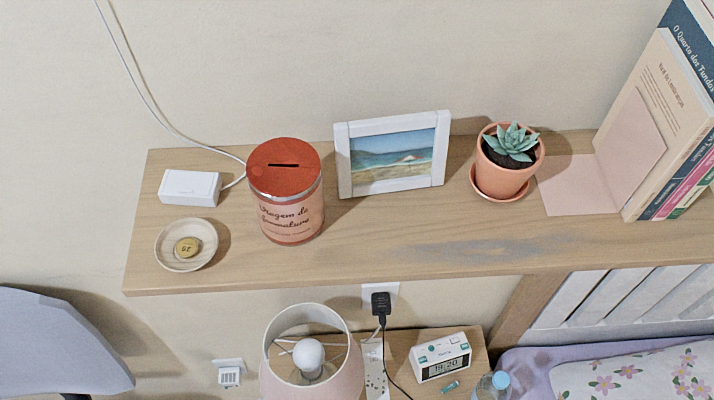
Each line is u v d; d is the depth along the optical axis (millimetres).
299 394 914
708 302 1196
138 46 558
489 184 618
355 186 636
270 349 1234
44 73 579
